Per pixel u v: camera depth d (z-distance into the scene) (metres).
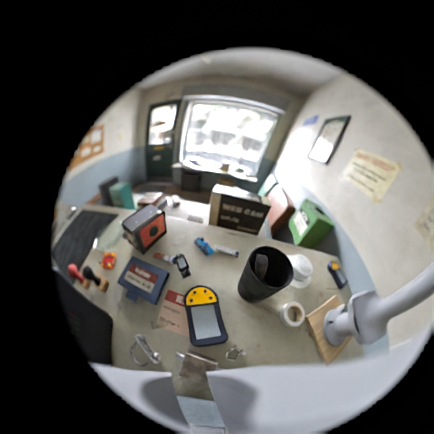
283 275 0.204
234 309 0.204
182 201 0.529
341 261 0.427
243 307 0.212
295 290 0.273
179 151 1.611
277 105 0.899
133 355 0.070
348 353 0.165
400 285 0.145
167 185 2.144
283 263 0.205
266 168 2.033
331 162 0.517
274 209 0.971
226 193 0.370
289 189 1.116
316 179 0.679
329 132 0.472
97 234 0.150
